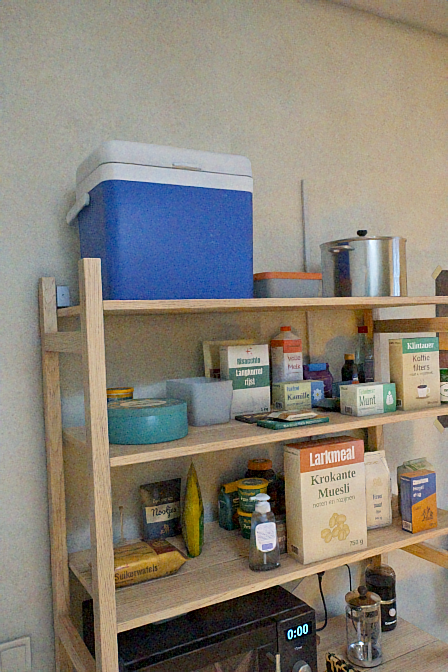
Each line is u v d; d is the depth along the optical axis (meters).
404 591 2.064
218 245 1.306
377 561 1.947
